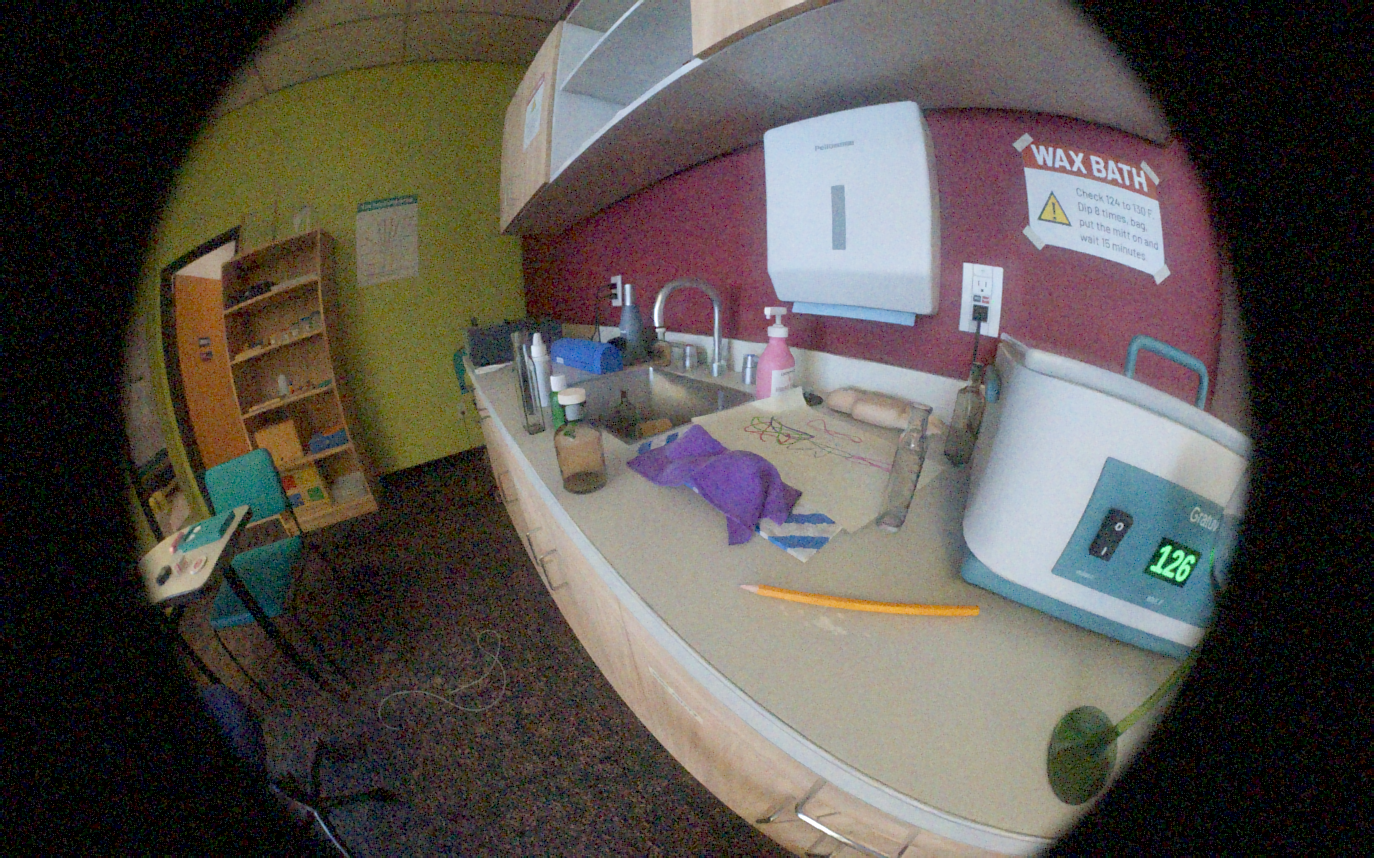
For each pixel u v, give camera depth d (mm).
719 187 710
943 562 196
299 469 1131
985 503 152
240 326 687
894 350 522
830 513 269
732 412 510
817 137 387
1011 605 136
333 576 923
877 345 545
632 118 476
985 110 230
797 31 214
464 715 592
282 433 991
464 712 602
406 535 1356
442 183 1527
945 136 310
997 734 62
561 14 985
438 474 2009
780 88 361
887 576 197
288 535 1027
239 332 683
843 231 419
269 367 975
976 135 268
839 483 313
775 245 518
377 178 1187
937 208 352
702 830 363
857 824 105
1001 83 152
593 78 619
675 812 417
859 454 369
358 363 1496
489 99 1449
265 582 367
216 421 760
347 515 1361
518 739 570
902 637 146
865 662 137
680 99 415
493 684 733
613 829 354
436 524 1488
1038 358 105
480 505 1705
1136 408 56
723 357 829
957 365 436
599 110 757
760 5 190
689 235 835
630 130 527
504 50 1197
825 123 366
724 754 255
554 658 879
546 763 517
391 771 289
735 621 179
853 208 394
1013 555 124
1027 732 50
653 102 422
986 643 119
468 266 1870
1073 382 92
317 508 1218
